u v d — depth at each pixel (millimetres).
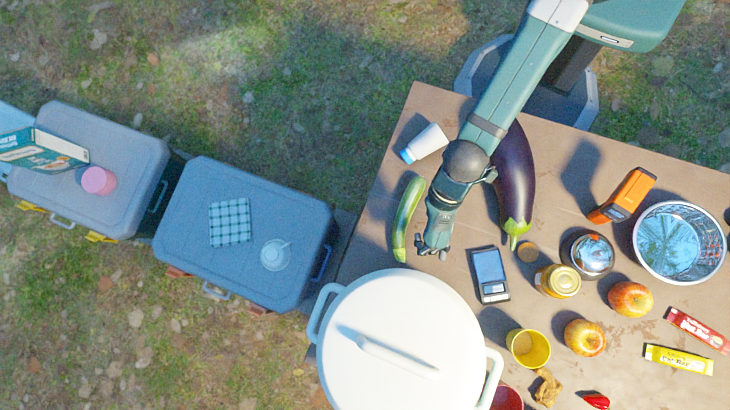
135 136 1627
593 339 869
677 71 1824
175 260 1514
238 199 1515
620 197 833
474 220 1004
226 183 1543
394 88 2006
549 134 1013
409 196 997
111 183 1588
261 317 1909
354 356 665
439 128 986
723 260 859
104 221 1592
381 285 680
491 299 951
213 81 2159
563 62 1464
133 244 2069
